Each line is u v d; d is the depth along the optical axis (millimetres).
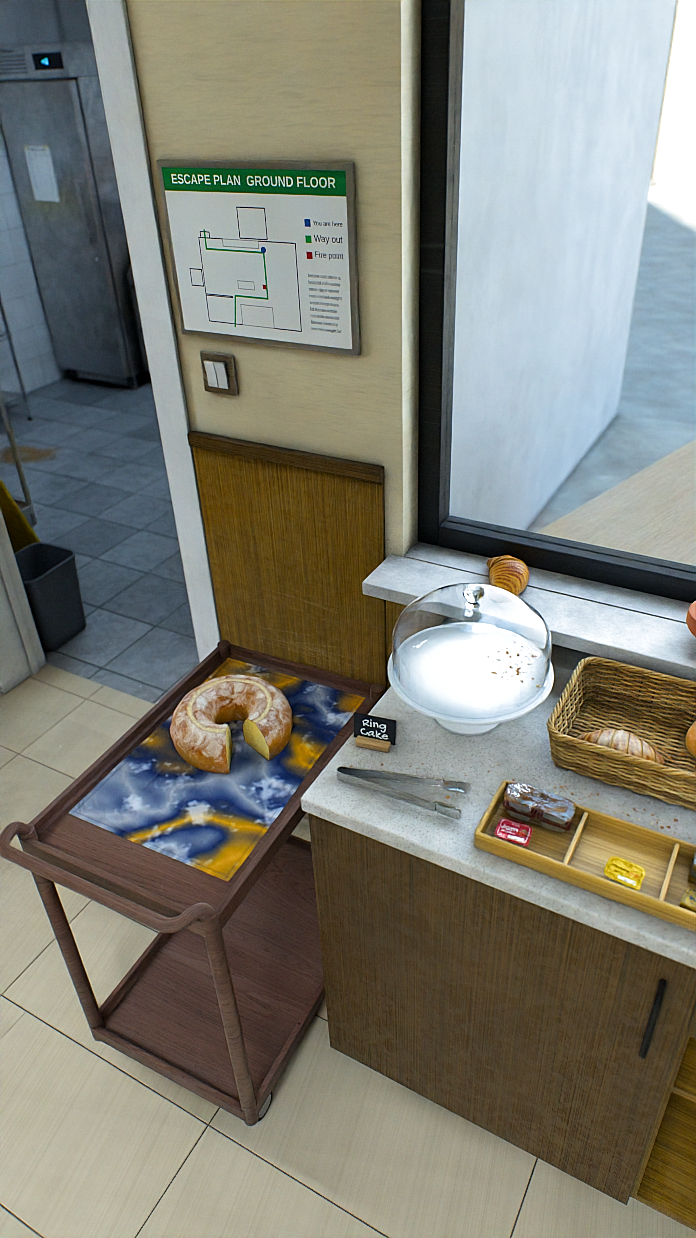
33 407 5523
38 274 5534
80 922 2157
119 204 5208
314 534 1851
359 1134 1705
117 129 1581
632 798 1310
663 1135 1574
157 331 1779
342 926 1490
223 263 1615
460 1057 1517
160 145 1567
